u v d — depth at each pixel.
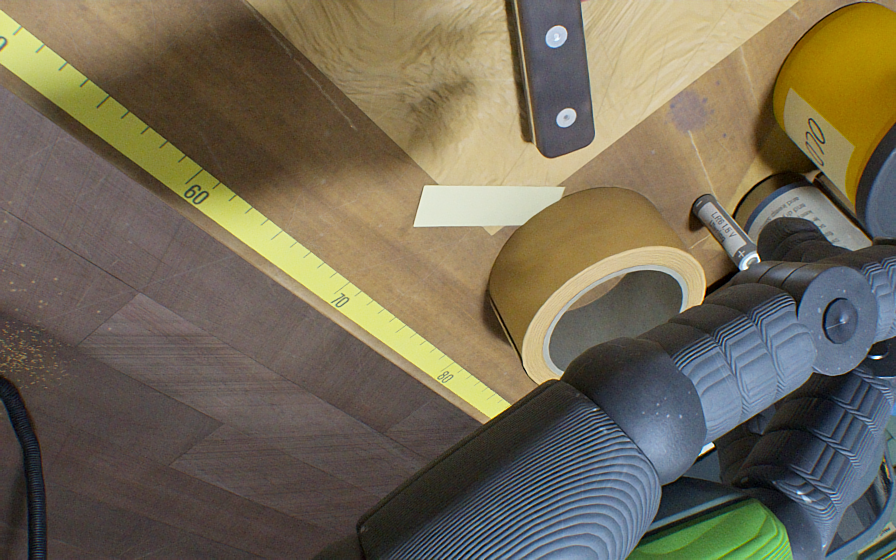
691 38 0.357
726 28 0.359
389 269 0.396
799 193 0.425
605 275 0.375
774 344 0.112
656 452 0.105
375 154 0.347
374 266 0.391
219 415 1.754
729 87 0.386
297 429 1.875
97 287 1.416
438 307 0.426
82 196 1.283
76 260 1.362
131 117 0.298
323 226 0.364
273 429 1.847
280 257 0.368
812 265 0.119
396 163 0.354
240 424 1.797
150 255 1.407
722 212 0.421
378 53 0.314
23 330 1.425
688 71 0.370
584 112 0.341
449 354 0.456
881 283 0.121
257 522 2.093
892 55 0.340
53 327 1.443
